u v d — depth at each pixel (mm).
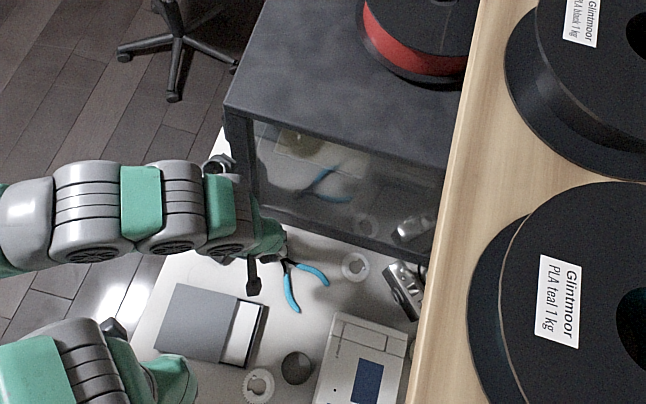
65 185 531
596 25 437
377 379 901
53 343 360
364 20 695
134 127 1953
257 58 680
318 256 1041
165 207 551
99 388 360
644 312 384
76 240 506
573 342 330
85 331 383
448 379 375
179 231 544
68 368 359
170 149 1930
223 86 2061
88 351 374
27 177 1840
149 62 2073
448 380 375
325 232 1028
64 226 513
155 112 1986
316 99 664
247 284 720
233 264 1018
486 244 419
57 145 1897
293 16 714
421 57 642
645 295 368
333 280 1024
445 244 415
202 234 564
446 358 381
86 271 1730
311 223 1000
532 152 457
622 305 397
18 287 1694
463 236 420
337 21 718
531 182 445
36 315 1666
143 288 1724
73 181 530
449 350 383
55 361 352
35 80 1994
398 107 671
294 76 675
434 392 371
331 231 1011
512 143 459
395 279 974
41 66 2020
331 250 1048
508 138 461
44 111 1946
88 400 354
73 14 2129
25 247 514
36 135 1905
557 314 336
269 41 693
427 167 646
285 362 957
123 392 377
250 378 941
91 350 376
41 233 512
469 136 458
